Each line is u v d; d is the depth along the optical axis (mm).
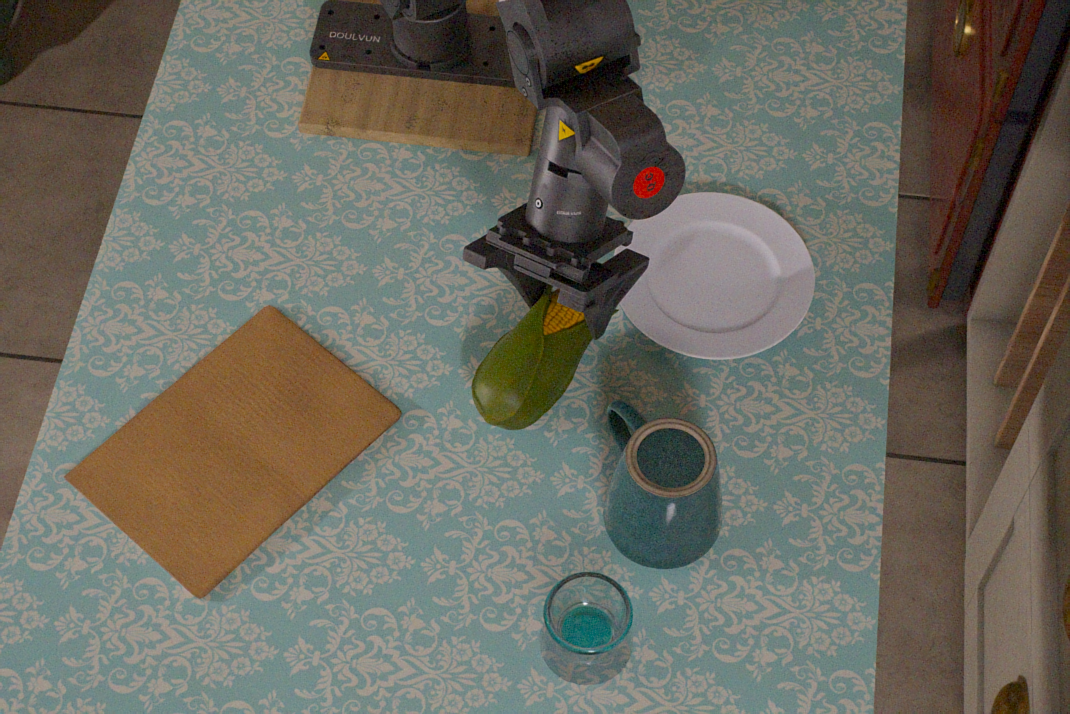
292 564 1328
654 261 1462
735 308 1440
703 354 1406
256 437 1378
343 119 1529
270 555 1331
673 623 1304
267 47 1587
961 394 2326
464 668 1286
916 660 2135
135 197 1502
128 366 1416
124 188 1507
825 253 1474
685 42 1592
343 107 1536
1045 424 1729
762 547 1336
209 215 1492
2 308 2390
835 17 1608
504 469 1369
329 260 1469
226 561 1324
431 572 1325
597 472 1368
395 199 1501
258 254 1472
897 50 1588
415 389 1406
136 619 1304
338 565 1327
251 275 1461
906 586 2185
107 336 1430
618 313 1443
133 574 1323
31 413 2307
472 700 1273
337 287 1455
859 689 1278
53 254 2435
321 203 1499
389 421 1386
